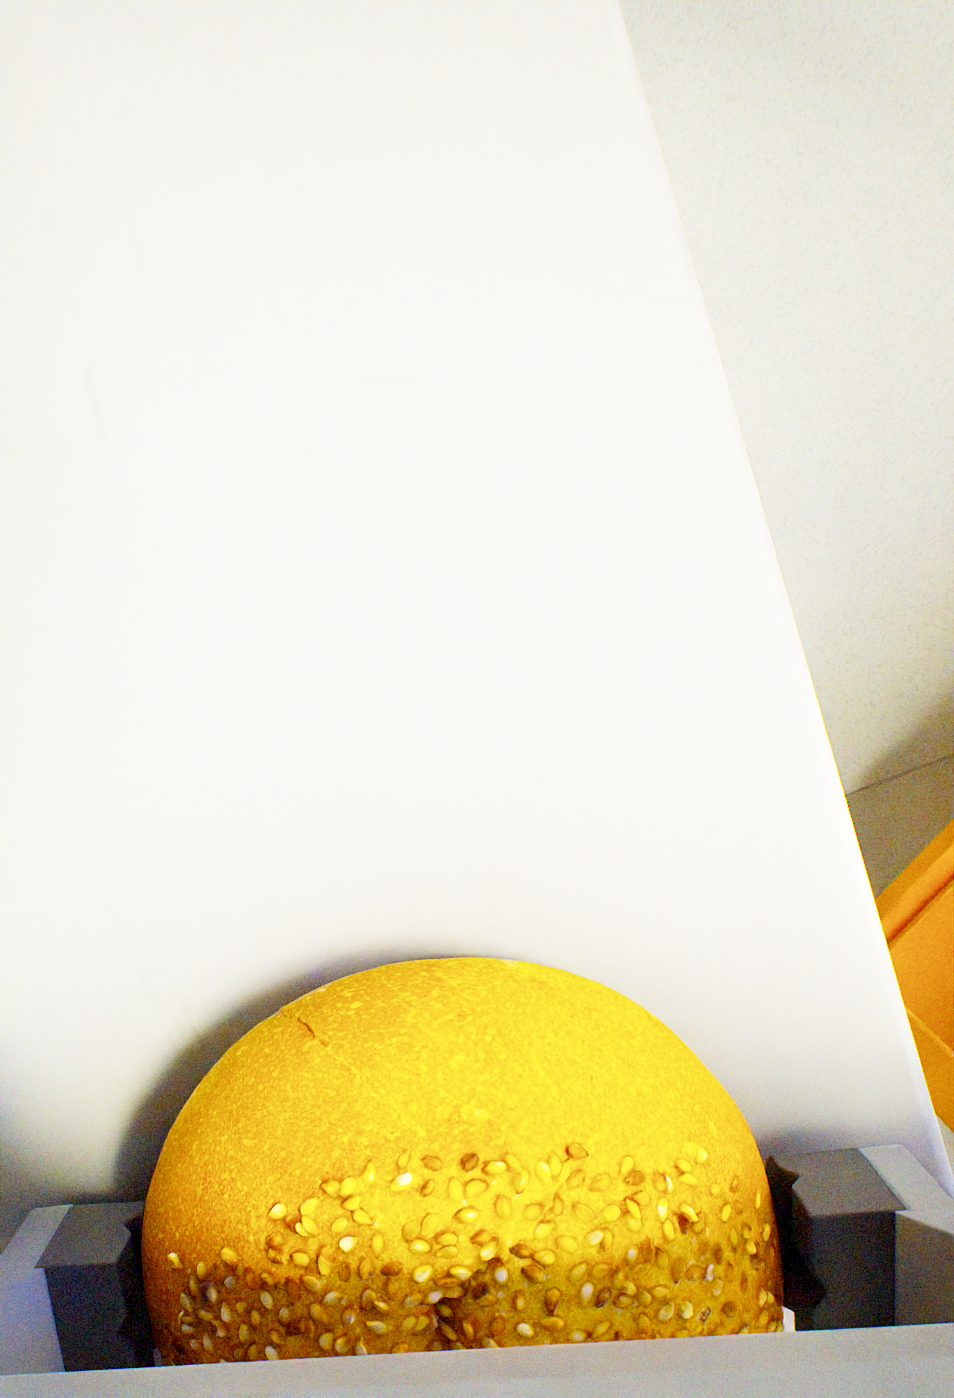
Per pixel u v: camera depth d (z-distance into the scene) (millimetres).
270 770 130
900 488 941
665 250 112
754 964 135
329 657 126
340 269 114
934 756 1010
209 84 109
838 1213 120
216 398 118
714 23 844
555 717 127
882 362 911
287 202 112
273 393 118
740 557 121
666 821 130
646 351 115
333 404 118
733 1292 117
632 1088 117
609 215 111
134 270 114
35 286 115
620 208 111
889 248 885
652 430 117
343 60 108
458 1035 117
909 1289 119
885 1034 137
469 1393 85
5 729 130
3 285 115
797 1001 137
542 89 108
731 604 122
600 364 115
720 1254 116
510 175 110
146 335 116
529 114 109
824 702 1000
